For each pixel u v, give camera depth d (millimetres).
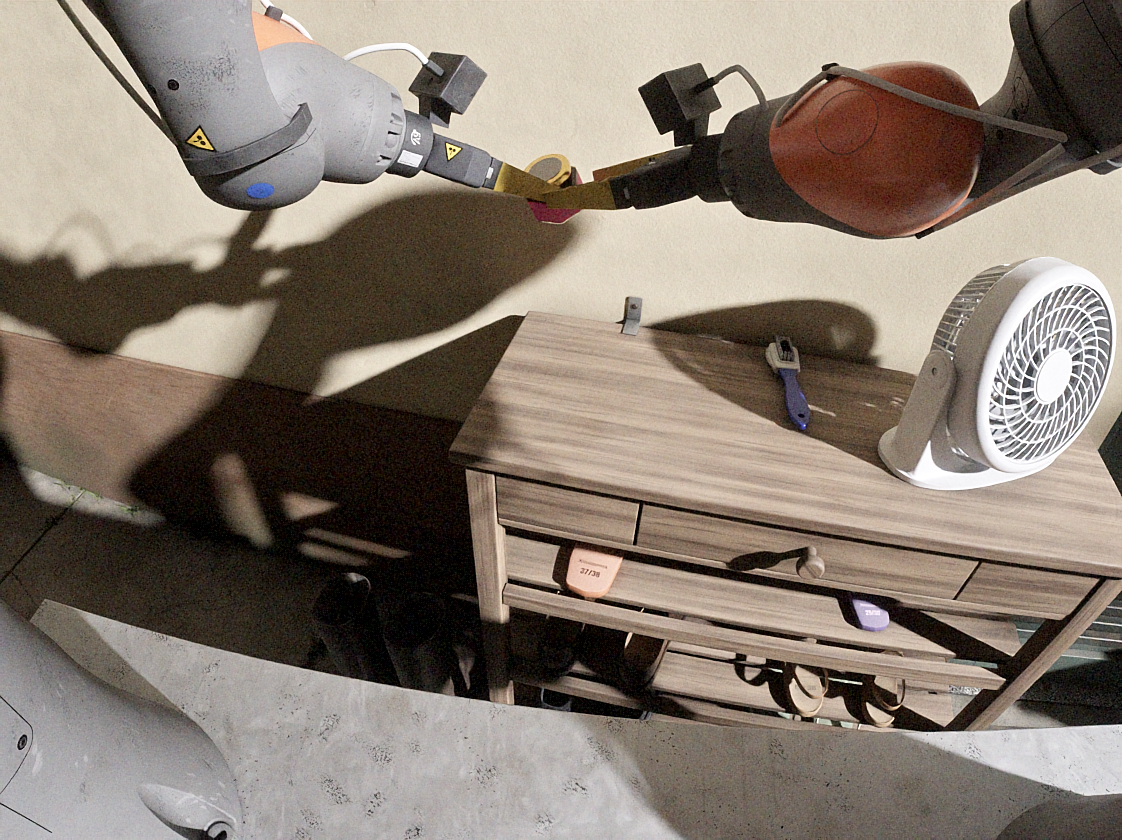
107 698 330
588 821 413
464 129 799
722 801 424
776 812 416
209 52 342
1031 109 371
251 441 1281
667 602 851
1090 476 674
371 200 893
